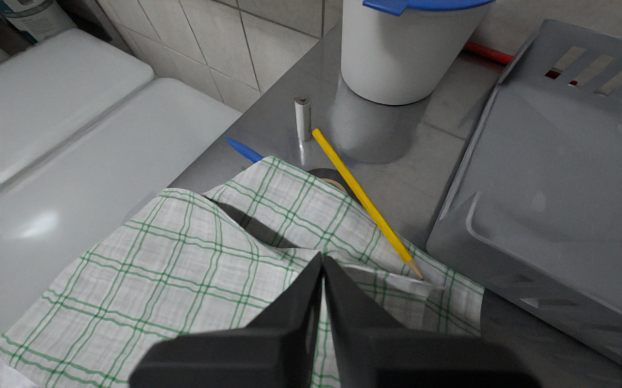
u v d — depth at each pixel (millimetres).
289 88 276
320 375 141
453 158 228
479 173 215
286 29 442
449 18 175
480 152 226
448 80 279
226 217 158
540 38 232
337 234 171
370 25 196
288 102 266
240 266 177
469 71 285
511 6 256
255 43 515
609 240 186
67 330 161
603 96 238
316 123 251
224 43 574
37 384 145
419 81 229
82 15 926
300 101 198
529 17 255
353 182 187
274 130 247
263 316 70
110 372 149
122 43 881
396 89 238
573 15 237
